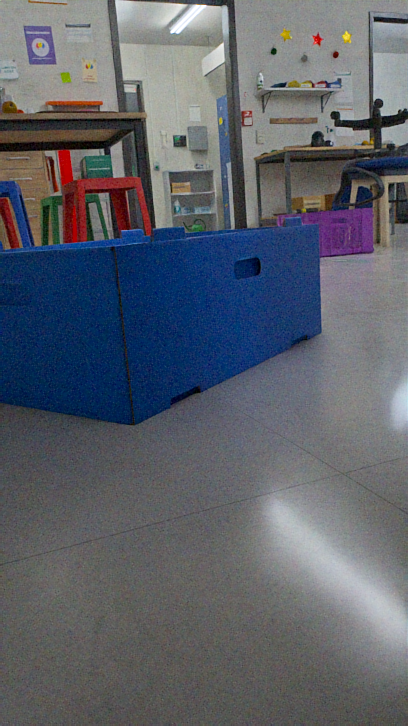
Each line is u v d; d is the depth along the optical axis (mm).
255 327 954
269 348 1006
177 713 292
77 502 530
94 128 2542
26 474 601
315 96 5526
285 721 283
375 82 8775
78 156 4827
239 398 801
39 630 362
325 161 5701
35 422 767
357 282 2001
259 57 5245
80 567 426
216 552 432
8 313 797
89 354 731
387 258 2872
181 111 7759
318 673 311
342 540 435
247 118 5251
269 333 998
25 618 374
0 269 788
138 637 349
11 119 2395
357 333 1166
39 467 617
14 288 795
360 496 500
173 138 7756
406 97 9031
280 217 3710
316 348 1064
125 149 4945
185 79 7697
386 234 3758
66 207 2562
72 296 723
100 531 475
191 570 412
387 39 8049
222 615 362
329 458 582
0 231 4224
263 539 444
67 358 755
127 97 7550
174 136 7747
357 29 5555
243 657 326
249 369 952
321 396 782
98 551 446
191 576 405
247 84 5252
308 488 522
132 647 341
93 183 2325
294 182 5619
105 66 4770
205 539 451
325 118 5611
